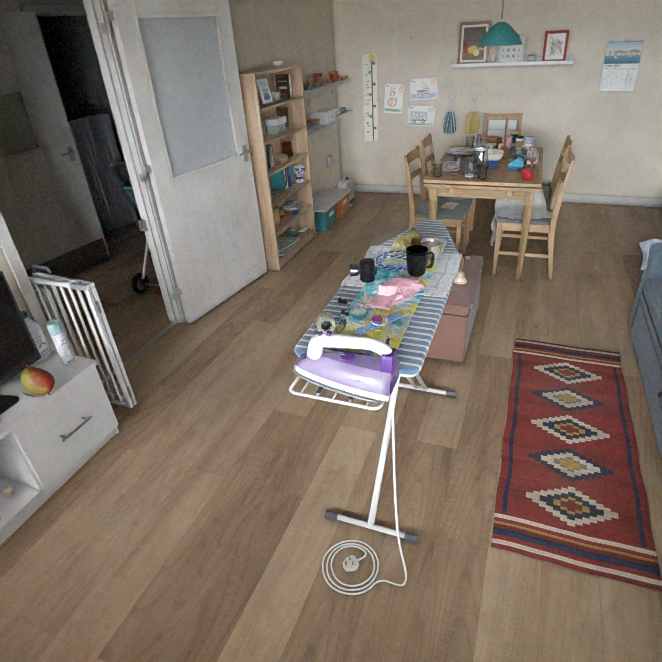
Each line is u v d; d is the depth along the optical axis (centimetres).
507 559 174.9
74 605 169.6
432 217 360.5
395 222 490.1
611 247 405.3
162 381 283.0
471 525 188.1
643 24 414.6
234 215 354.2
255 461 224.6
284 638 156.4
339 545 183.9
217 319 342.2
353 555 178.0
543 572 169.5
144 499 209.2
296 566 178.2
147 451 234.4
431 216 360.3
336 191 520.3
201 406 261.2
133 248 476.1
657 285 256.5
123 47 248.7
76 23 611.3
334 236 467.1
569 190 507.1
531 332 302.1
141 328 338.3
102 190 491.1
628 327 299.7
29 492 206.0
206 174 320.9
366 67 516.8
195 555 184.5
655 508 188.1
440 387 262.0
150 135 275.6
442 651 149.8
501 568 172.1
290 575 175.3
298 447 230.6
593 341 289.3
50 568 182.7
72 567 182.7
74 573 180.5
